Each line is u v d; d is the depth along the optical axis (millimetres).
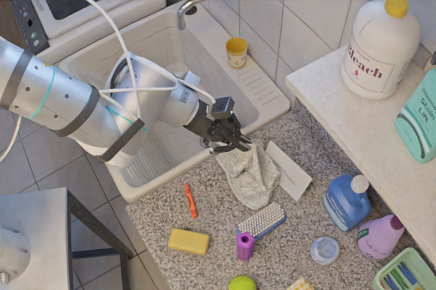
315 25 878
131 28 1388
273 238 996
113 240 1552
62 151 2150
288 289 926
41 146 2173
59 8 1689
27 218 1076
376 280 854
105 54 1412
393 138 574
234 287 882
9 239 946
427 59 617
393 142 571
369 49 524
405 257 917
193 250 958
